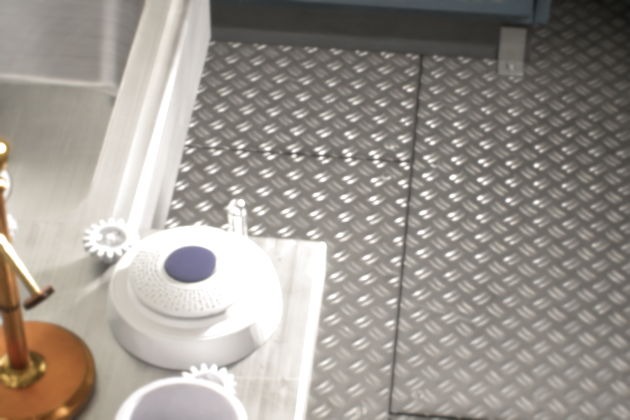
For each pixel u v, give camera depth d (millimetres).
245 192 2517
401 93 2690
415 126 2641
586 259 2420
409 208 2495
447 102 2674
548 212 2491
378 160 2577
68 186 1432
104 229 1125
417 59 2754
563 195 2518
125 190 1245
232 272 1066
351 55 2760
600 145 2601
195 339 1043
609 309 2348
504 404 2221
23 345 1019
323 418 2201
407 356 2281
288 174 2547
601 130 2627
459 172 2554
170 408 960
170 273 1062
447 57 2758
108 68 1518
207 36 1527
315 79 2714
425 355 2283
